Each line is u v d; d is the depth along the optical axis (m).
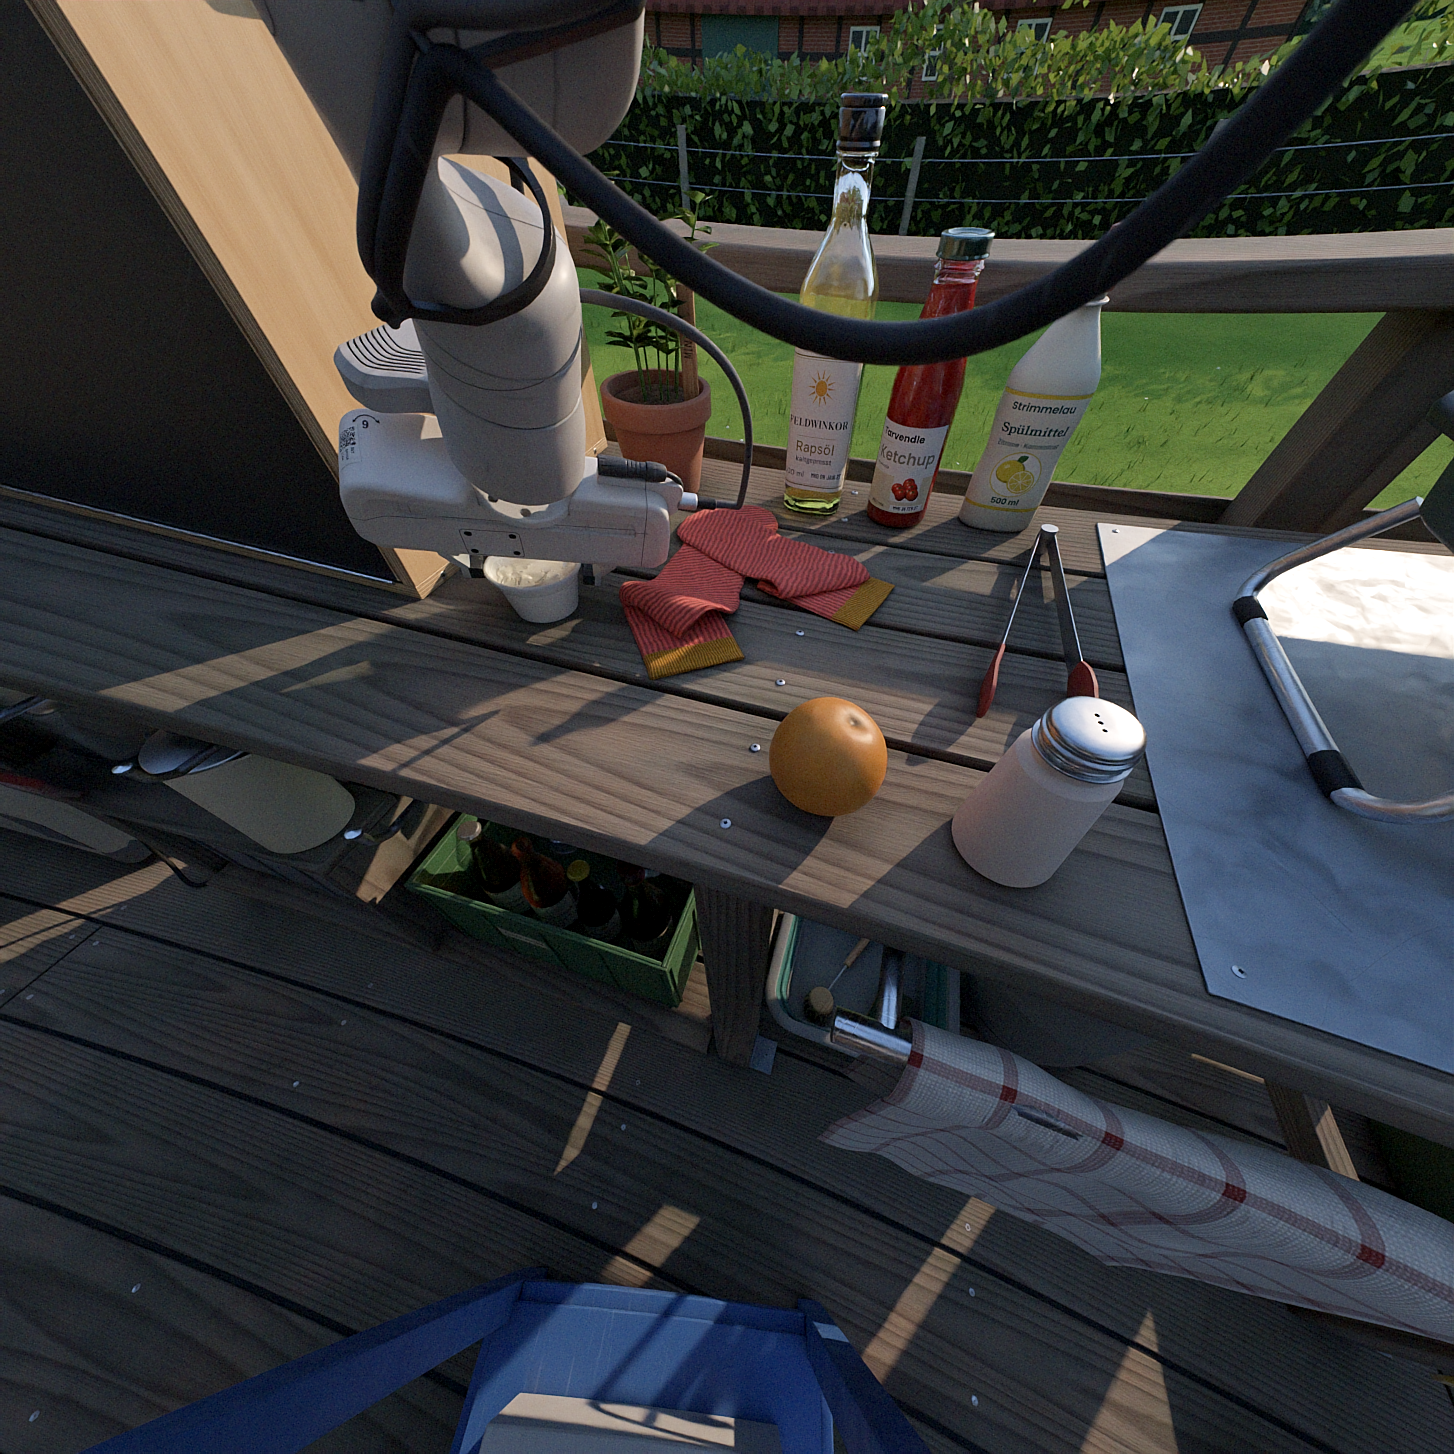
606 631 0.433
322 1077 0.935
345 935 1.082
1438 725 0.377
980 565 0.506
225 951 1.065
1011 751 0.257
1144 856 0.310
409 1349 0.464
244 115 0.301
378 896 0.766
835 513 0.568
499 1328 0.658
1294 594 0.472
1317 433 0.533
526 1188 0.844
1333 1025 0.257
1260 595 0.471
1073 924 0.283
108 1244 0.825
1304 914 0.290
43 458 0.468
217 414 0.375
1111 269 0.087
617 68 0.167
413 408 0.297
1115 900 0.292
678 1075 0.932
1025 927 0.281
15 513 0.509
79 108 0.272
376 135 0.152
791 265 0.516
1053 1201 0.360
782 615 0.452
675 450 0.531
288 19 0.145
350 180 0.349
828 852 0.306
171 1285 0.798
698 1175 0.853
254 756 0.578
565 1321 0.660
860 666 0.411
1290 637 0.435
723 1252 0.803
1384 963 0.276
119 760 0.723
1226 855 0.310
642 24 0.162
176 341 0.344
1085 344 0.434
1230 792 0.338
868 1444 0.366
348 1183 0.852
